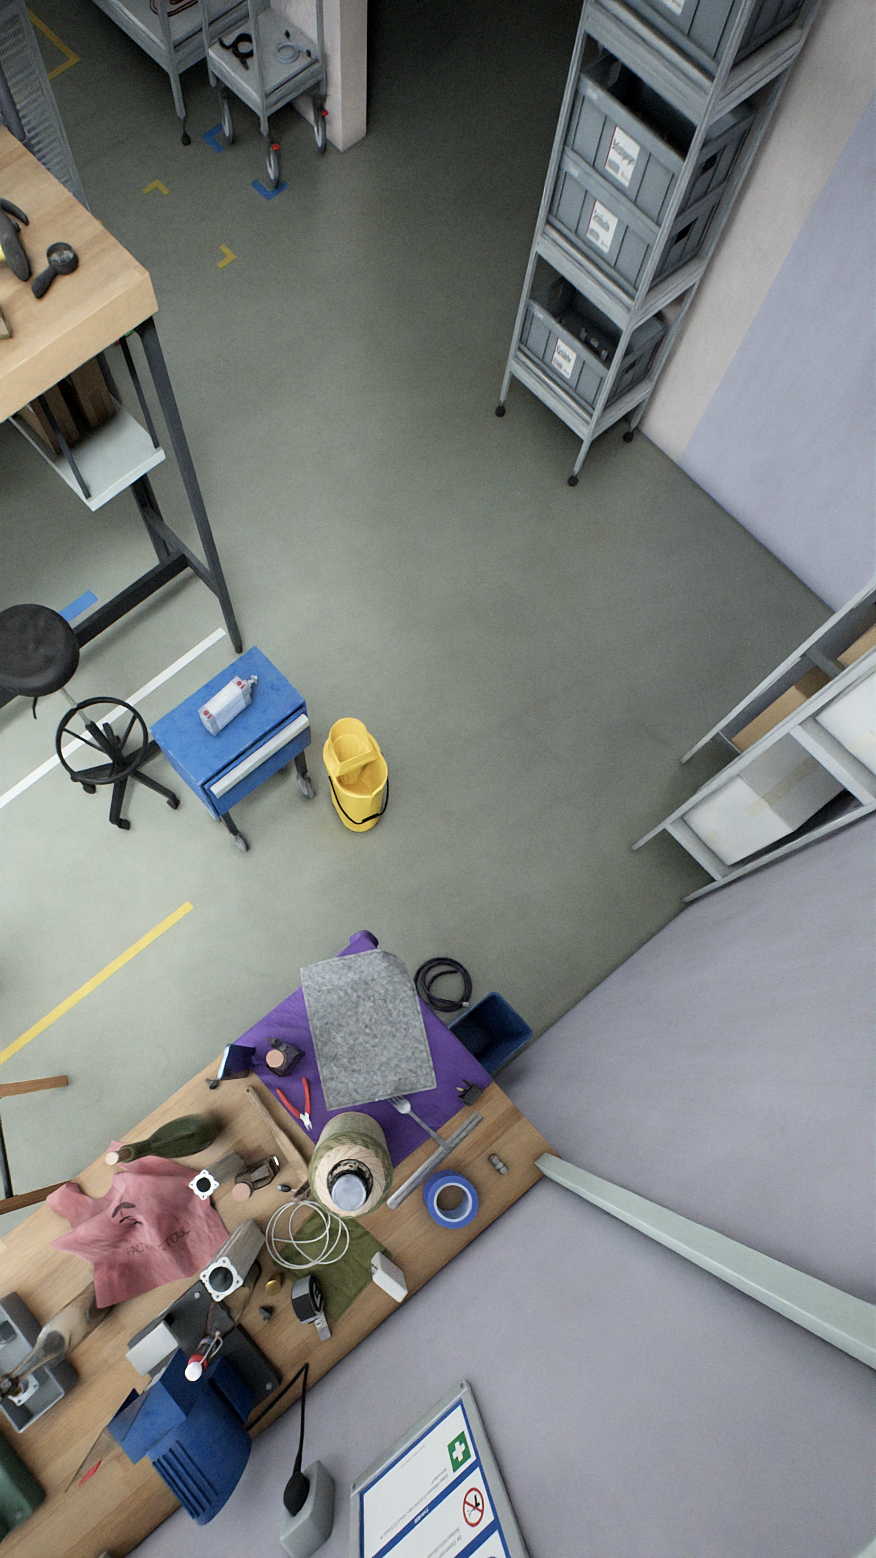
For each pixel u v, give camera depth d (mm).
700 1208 499
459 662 1852
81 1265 790
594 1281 521
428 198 2075
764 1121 538
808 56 1226
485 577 1888
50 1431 765
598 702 1831
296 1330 777
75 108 2139
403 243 2052
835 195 1318
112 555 1911
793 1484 275
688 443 1868
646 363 1732
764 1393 322
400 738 1822
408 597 1882
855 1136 438
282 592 1888
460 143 2103
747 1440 308
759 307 1534
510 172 2086
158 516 1655
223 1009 1722
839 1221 383
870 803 1104
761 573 1881
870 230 1313
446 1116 809
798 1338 335
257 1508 614
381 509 1923
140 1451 597
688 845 1569
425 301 2021
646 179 1329
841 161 1282
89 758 1823
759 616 1863
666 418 1869
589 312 1772
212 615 1881
